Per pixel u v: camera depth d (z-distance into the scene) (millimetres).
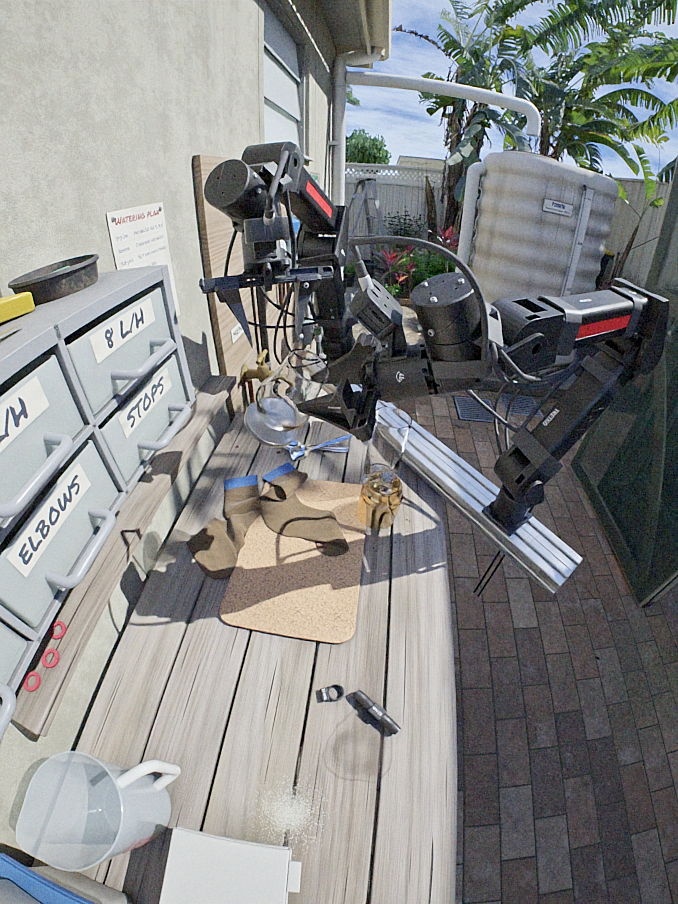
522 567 532
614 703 866
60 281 222
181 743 321
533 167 1610
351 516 629
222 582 519
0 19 128
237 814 261
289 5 751
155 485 506
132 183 404
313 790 292
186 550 561
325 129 1671
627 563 1270
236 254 791
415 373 344
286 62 964
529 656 1069
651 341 362
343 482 743
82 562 188
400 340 349
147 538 560
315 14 1040
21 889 104
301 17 888
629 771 660
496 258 2064
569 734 815
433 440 749
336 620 473
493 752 814
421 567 552
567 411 455
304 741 341
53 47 191
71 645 296
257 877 170
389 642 453
